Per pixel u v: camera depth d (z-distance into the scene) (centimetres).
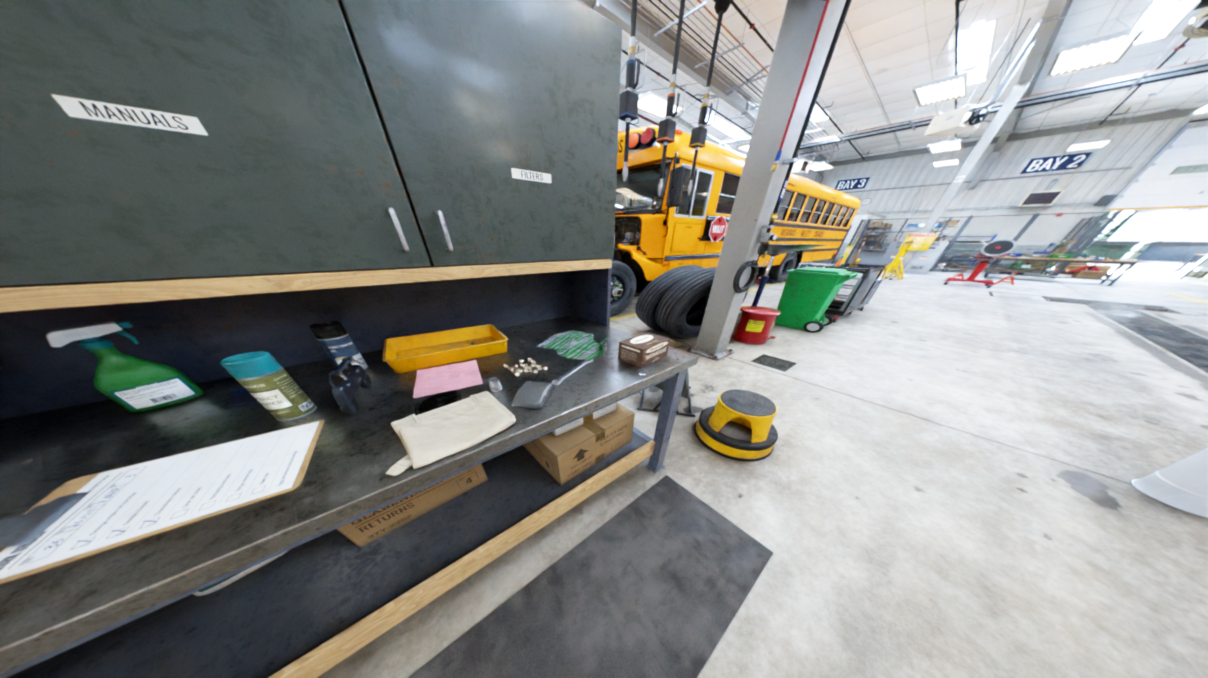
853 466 137.6
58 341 53.4
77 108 37.5
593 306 129.4
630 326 354.5
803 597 87.0
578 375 82.1
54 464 48.8
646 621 80.9
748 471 134.1
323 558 81.1
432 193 65.0
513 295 120.7
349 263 61.9
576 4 64.7
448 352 86.3
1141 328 364.6
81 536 36.9
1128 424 171.3
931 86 540.5
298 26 44.6
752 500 119.2
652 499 118.8
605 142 84.5
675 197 312.3
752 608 84.3
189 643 64.0
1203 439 158.7
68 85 36.6
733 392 149.9
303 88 47.6
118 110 39.2
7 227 38.4
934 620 82.0
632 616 81.9
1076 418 176.7
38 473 46.9
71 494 42.1
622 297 391.7
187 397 67.5
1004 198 1116.4
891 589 89.2
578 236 94.2
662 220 363.1
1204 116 822.8
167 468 47.8
